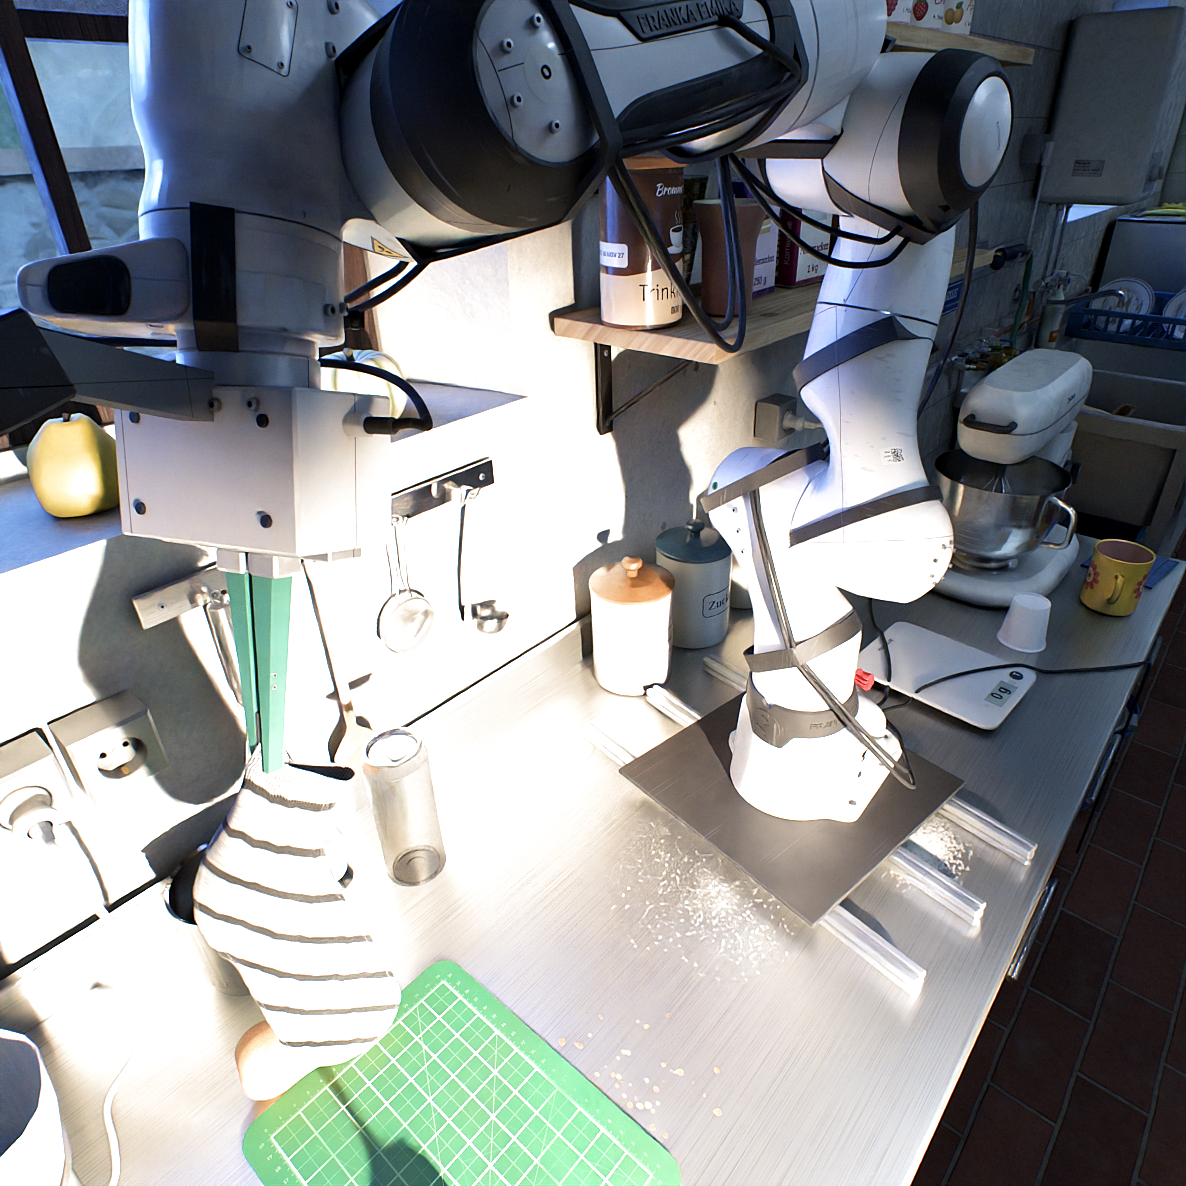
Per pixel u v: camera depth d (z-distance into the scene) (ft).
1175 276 9.776
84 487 2.224
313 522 1.154
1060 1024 5.173
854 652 2.675
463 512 3.158
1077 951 5.626
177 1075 2.242
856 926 2.545
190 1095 2.194
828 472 2.370
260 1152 2.058
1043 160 6.707
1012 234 7.246
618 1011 2.383
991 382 3.920
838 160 1.947
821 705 2.716
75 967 2.412
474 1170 2.013
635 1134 2.079
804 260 3.584
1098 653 3.927
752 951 2.548
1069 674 3.783
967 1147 4.561
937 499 2.285
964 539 4.225
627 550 4.116
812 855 2.768
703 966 2.506
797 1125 2.097
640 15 1.143
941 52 1.788
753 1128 2.093
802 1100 2.151
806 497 2.410
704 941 2.584
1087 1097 4.780
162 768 2.330
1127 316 8.740
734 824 2.900
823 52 1.616
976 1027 2.316
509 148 1.021
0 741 2.132
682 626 3.969
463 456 3.066
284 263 1.132
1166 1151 4.518
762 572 2.609
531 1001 2.416
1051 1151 4.533
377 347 3.449
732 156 1.918
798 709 2.730
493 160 1.030
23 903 2.315
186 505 1.220
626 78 1.136
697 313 1.381
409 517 2.716
